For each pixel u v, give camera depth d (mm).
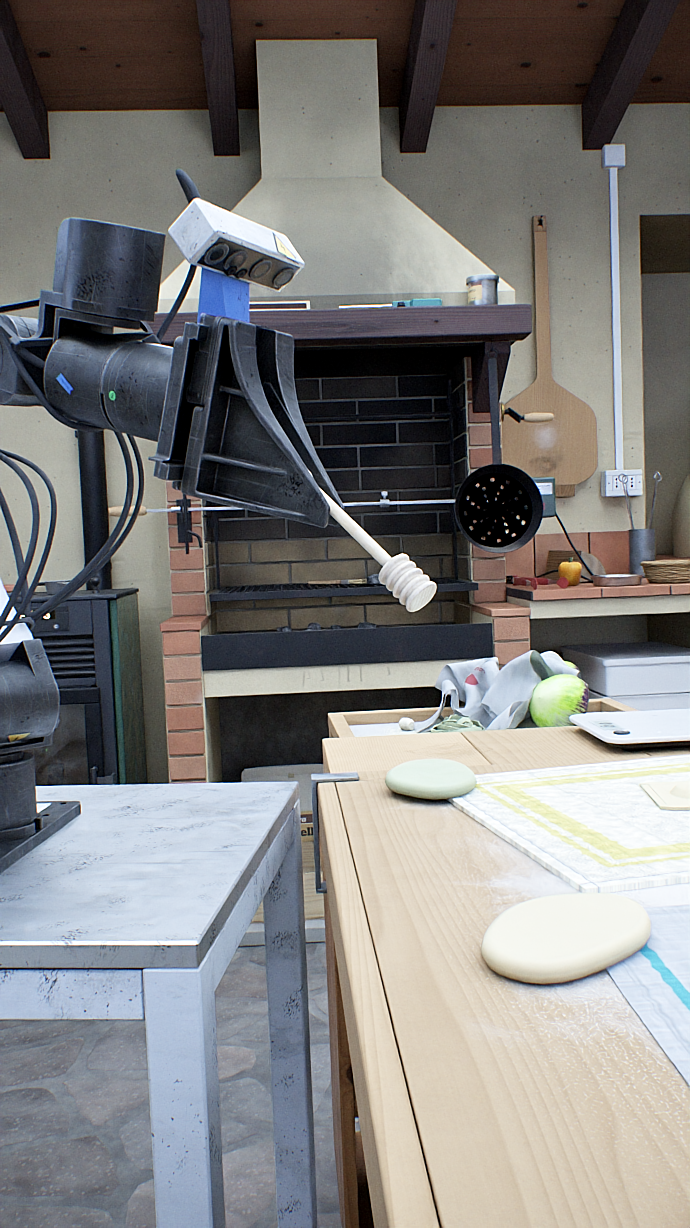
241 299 612
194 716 2696
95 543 3234
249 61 3058
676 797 815
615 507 3424
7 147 3228
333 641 2711
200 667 2690
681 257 3907
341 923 594
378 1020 469
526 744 1201
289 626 3280
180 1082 613
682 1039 438
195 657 2688
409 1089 410
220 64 2865
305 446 603
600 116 3176
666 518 4200
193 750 2702
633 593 2733
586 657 2980
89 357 633
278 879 986
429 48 2847
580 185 3348
